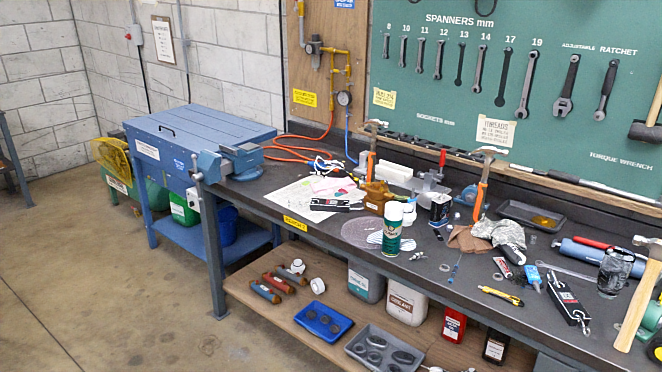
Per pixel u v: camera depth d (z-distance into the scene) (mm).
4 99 3710
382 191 1741
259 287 2388
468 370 1924
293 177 2079
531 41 1643
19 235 3261
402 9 1921
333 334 2150
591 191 1599
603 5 1469
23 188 3553
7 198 3755
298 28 2325
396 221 1460
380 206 1755
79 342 2362
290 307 2318
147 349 2323
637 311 1106
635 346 1183
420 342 2112
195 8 2831
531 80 1689
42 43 3804
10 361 2249
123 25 3451
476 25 1748
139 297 2676
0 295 2685
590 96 1582
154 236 3093
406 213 1680
